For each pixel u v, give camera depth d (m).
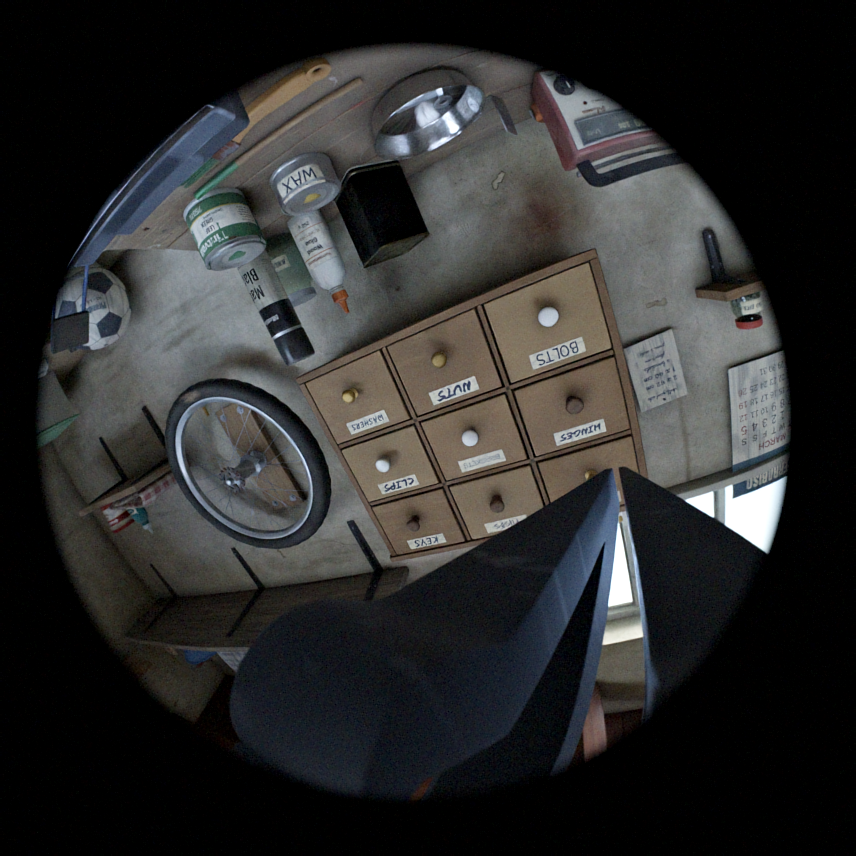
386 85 0.310
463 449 0.605
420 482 0.651
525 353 0.520
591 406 0.530
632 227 0.562
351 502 0.938
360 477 0.675
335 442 0.657
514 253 0.624
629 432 0.536
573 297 0.475
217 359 0.847
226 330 0.809
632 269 0.590
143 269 0.789
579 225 0.581
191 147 0.135
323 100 0.290
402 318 0.715
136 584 1.378
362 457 0.655
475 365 0.542
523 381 0.541
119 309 0.713
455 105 0.382
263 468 0.927
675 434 0.689
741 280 0.476
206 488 1.043
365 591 0.956
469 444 0.569
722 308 0.574
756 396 0.604
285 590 1.117
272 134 0.310
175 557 1.247
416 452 0.627
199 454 0.991
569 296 0.475
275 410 0.735
